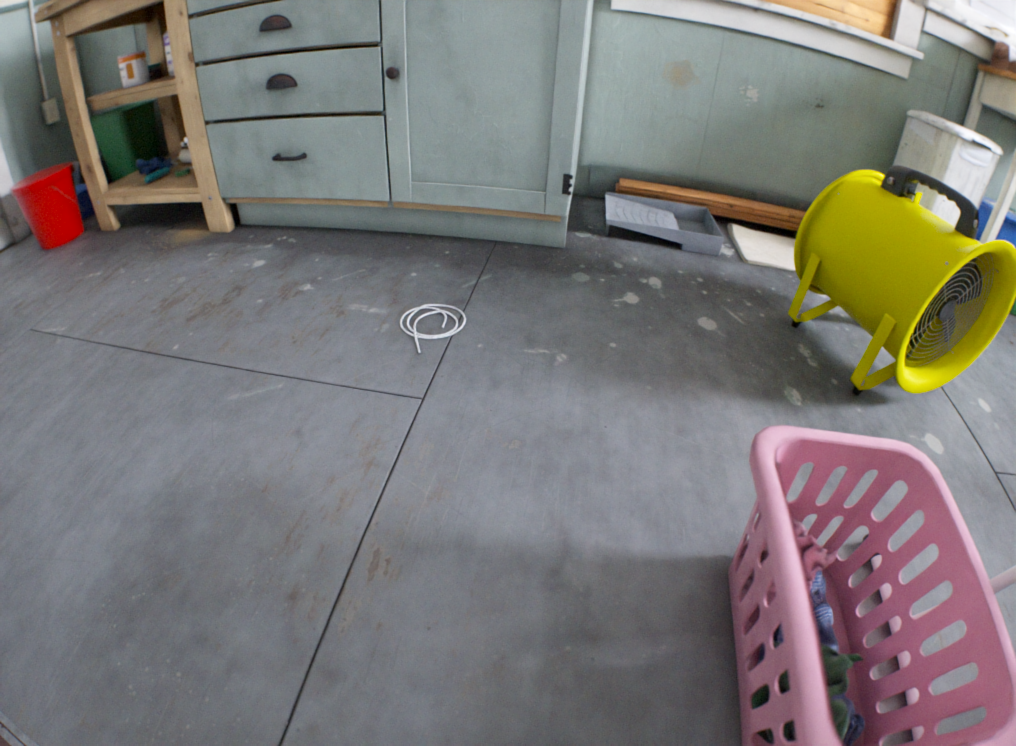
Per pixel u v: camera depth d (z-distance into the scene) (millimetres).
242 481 678
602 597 572
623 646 520
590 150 1648
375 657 497
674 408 854
